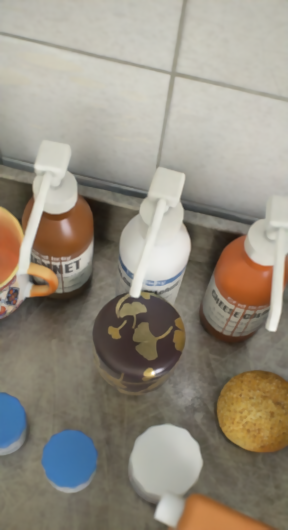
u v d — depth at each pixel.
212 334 0.575
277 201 0.429
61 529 0.492
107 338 0.489
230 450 0.532
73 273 0.540
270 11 0.378
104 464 0.518
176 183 0.429
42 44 0.447
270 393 0.522
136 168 0.548
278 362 0.573
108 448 0.525
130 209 0.560
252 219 0.575
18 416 0.490
